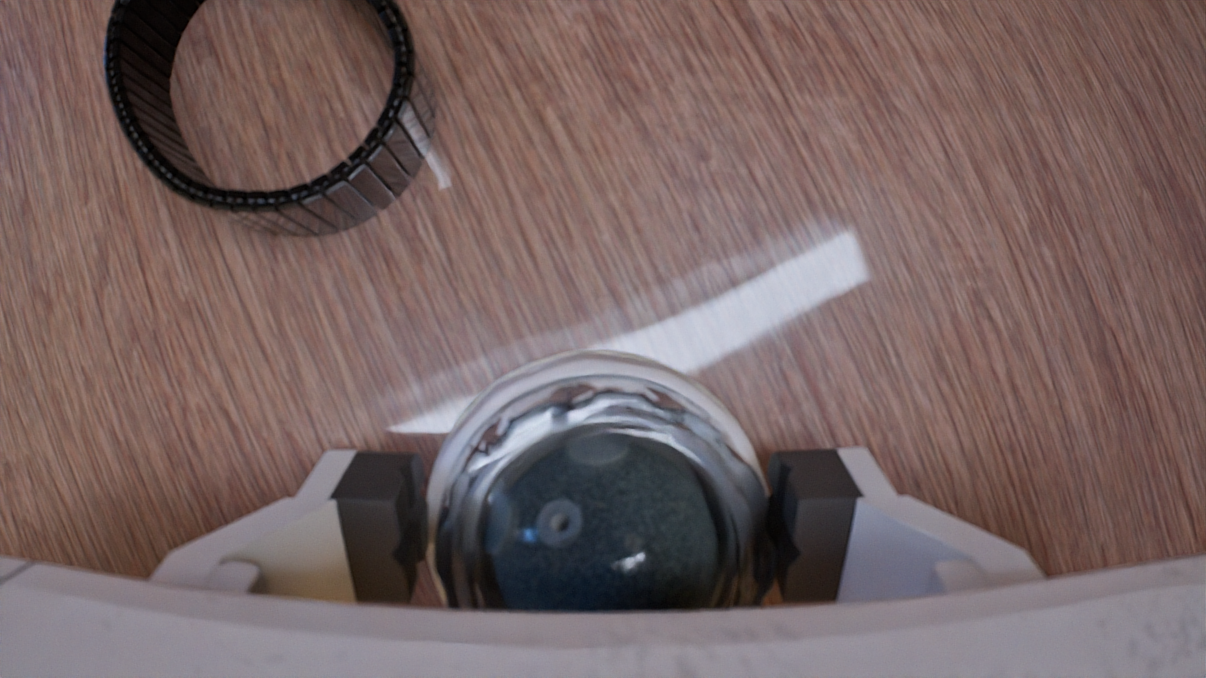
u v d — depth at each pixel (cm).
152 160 10.5
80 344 12.5
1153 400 13.1
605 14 13.0
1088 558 12.9
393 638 5.7
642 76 13.0
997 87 13.2
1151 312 13.2
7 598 5.6
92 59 12.7
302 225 11.8
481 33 12.9
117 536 12.4
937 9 13.2
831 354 12.9
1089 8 13.4
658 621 6.0
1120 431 13.1
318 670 5.3
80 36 12.7
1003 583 7.1
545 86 12.9
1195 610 5.2
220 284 12.6
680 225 12.9
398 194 12.6
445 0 12.9
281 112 12.8
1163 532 13.0
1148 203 13.3
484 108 12.9
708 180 12.9
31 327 12.5
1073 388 13.0
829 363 12.9
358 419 12.6
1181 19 13.5
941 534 8.2
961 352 13.0
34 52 12.7
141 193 12.6
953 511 12.9
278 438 12.6
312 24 12.8
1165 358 13.1
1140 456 13.1
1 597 5.6
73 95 12.7
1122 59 13.4
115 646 5.2
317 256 12.7
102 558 12.4
